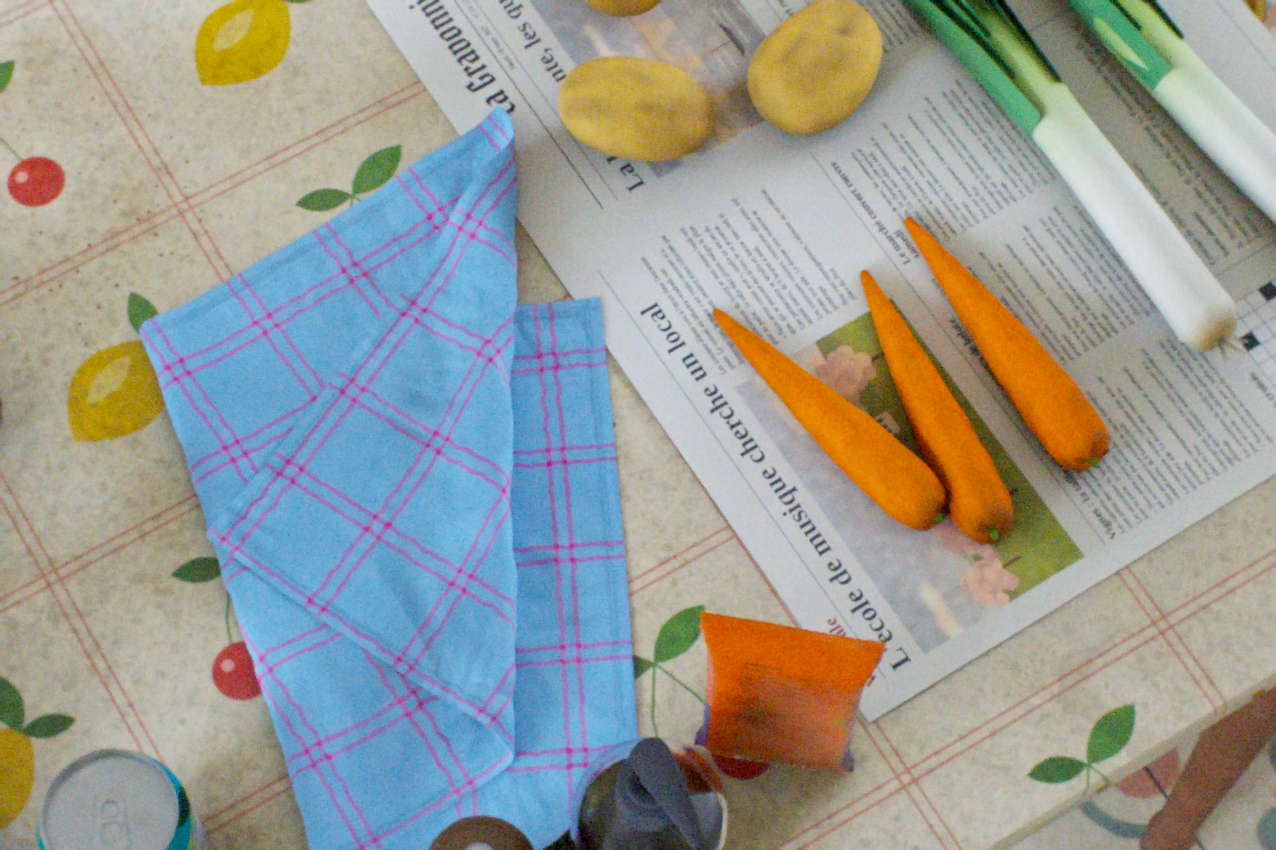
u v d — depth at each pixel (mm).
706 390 1420
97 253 1448
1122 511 1396
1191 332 1401
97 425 1408
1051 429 1388
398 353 1423
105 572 1375
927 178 1472
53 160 1470
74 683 1352
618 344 1430
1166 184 1473
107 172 1467
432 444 1400
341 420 1407
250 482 1391
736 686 1200
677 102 1440
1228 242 1459
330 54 1499
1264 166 1444
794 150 1478
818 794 1335
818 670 1178
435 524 1383
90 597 1370
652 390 1419
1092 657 1365
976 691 1357
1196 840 2102
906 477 1369
